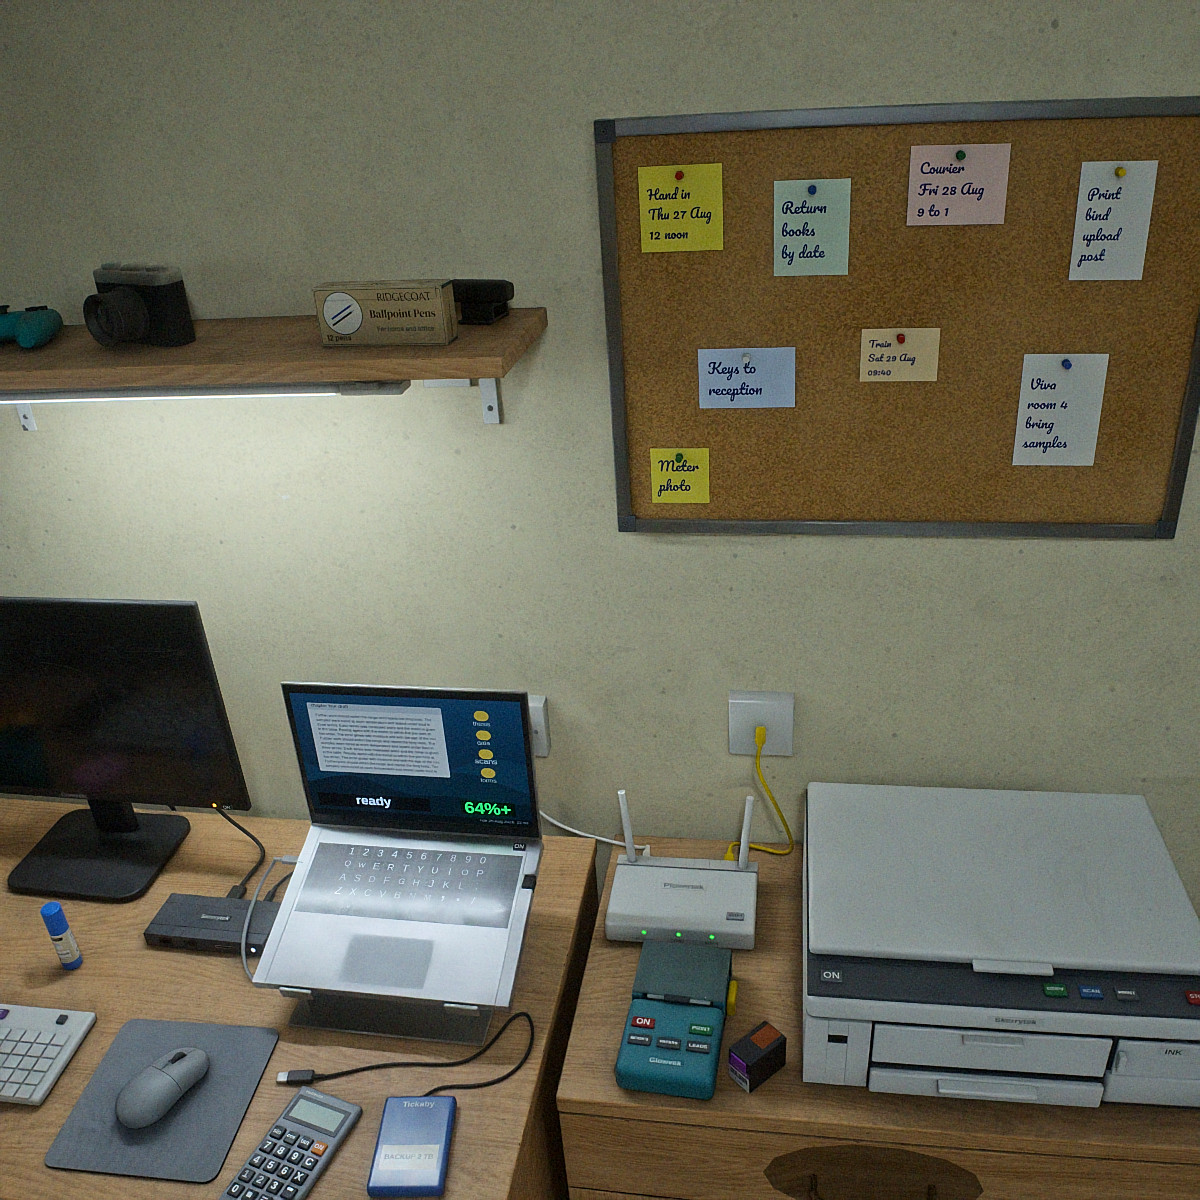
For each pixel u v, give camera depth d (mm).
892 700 1404
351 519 1408
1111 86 1038
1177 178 1056
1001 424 1202
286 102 1173
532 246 1206
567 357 1260
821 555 1325
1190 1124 1079
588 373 1265
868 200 1115
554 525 1365
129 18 1156
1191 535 1236
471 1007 1183
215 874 1499
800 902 1411
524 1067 1181
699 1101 1151
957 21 1034
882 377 1198
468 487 1359
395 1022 1241
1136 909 1131
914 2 1033
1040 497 1233
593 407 1283
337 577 1454
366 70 1145
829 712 1428
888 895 1178
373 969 1227
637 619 1409
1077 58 1032
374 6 1113
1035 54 1036
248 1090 1167
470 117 1151
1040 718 1381
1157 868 1184
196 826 1598
